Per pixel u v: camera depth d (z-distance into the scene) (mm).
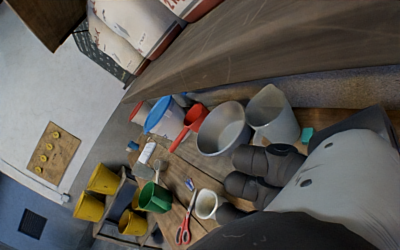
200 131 641
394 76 181
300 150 377
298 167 71
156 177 805
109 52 416
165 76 118
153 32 231
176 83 117
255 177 112
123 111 1674
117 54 390
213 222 449
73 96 1414
